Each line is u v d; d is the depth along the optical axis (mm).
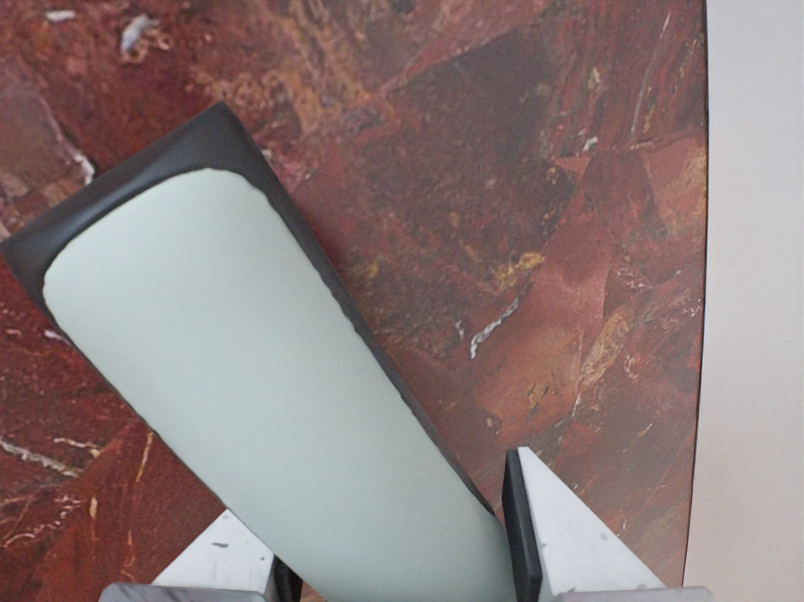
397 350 142
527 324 158
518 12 109
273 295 59
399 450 73
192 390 58
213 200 54
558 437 195
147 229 52
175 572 83
